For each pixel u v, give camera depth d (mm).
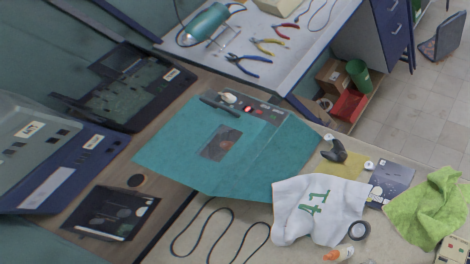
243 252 423
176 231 433
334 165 493
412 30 1313
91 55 526
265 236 435
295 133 422
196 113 357
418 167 498
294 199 455
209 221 442
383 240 438
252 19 660
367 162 472
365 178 485
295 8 678
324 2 698
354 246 432
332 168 488
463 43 1762
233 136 393
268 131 363
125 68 556
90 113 469
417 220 396
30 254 364
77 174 442
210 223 441
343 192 454
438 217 445
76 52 506
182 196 459
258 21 658
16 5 426
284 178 439
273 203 429
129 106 522
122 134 488
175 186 466
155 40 599
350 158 500
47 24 462
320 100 1266
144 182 464
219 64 592
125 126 484
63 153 419
